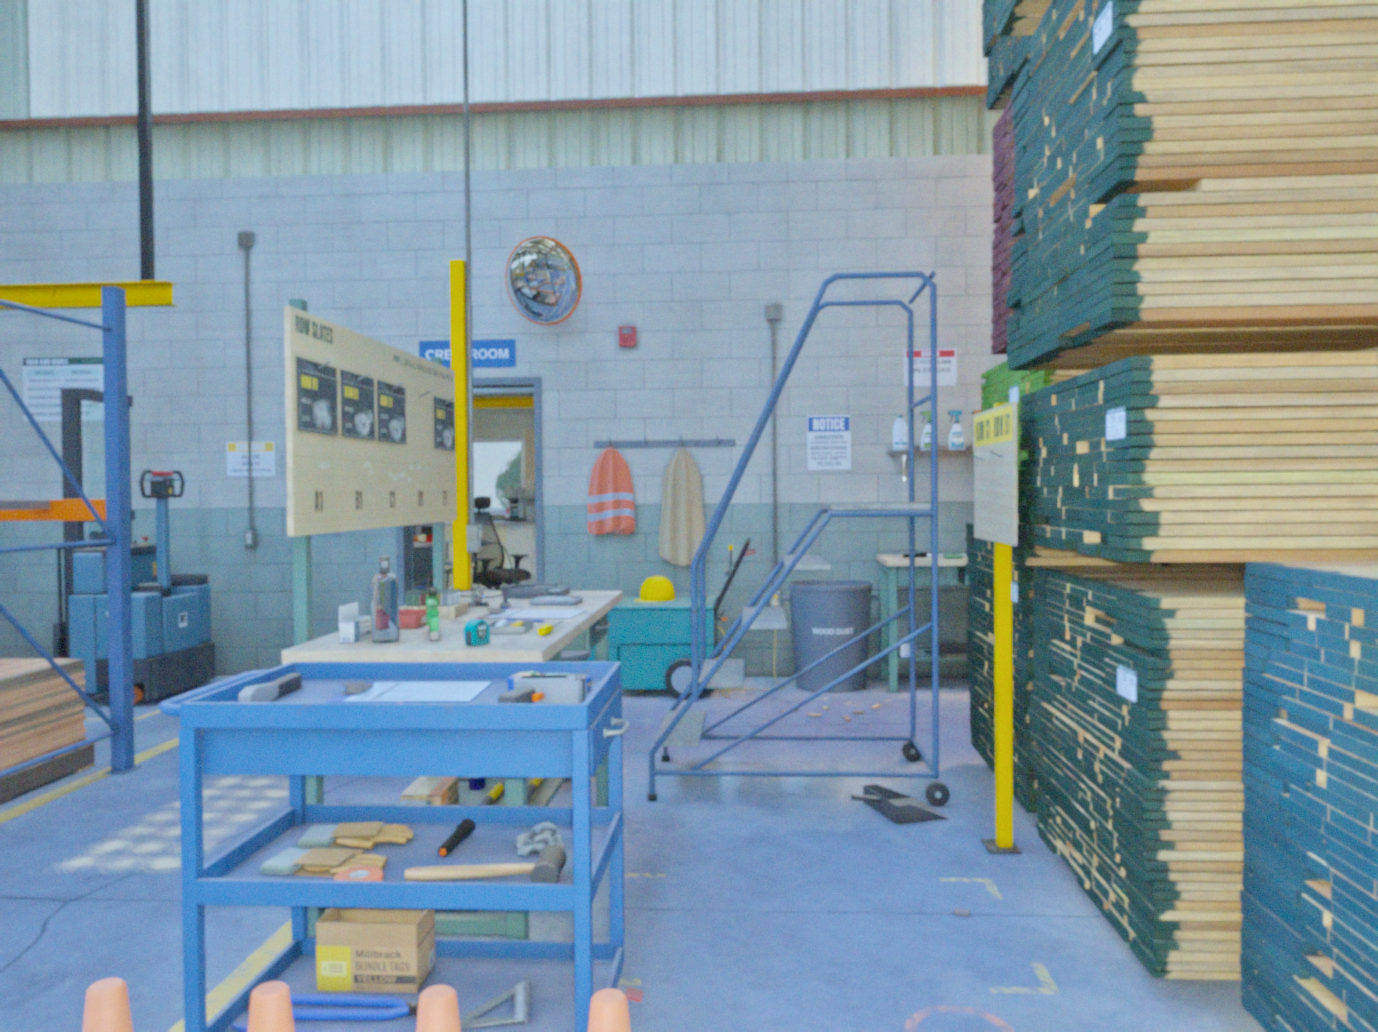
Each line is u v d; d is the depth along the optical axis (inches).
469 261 170.96
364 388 127.69
